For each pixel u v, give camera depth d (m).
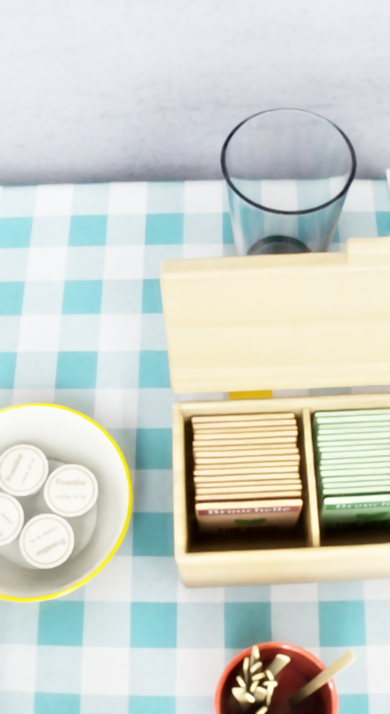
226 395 0.646
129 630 0.571
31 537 0.574
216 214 0.719
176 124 0.761
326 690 0.485
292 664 0.532
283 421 0.554
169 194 0.729
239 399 0.553
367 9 0.635
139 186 0.734
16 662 0.563
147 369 0.658
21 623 0.575
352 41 0.667
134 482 0.618
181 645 0.566
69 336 0.672
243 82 0.712
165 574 0.588
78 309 0.683
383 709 0.542
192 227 0.713
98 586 0.585
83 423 0.599
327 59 0.686
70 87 0.717
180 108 0.742
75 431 0.608
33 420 0.609
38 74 0.702
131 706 0.549
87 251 0.706
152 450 0.629
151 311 0.680
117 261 0.701
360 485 0.534
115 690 0.554
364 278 0.479
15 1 0.628
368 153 0.795
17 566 0.587
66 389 0.652
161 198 0.728
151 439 0.632
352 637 0.564
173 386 0.546
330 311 0.498
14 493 0.588
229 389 0.548
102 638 0.569
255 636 0.567
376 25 0.650
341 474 0.537
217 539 0.592
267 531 0.582
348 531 0.591
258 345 0.518
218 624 0.572
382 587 0.579
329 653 0.560
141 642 0.568
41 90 0.719
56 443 0.618
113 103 0.736
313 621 0.570
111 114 0.749
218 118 0.754
